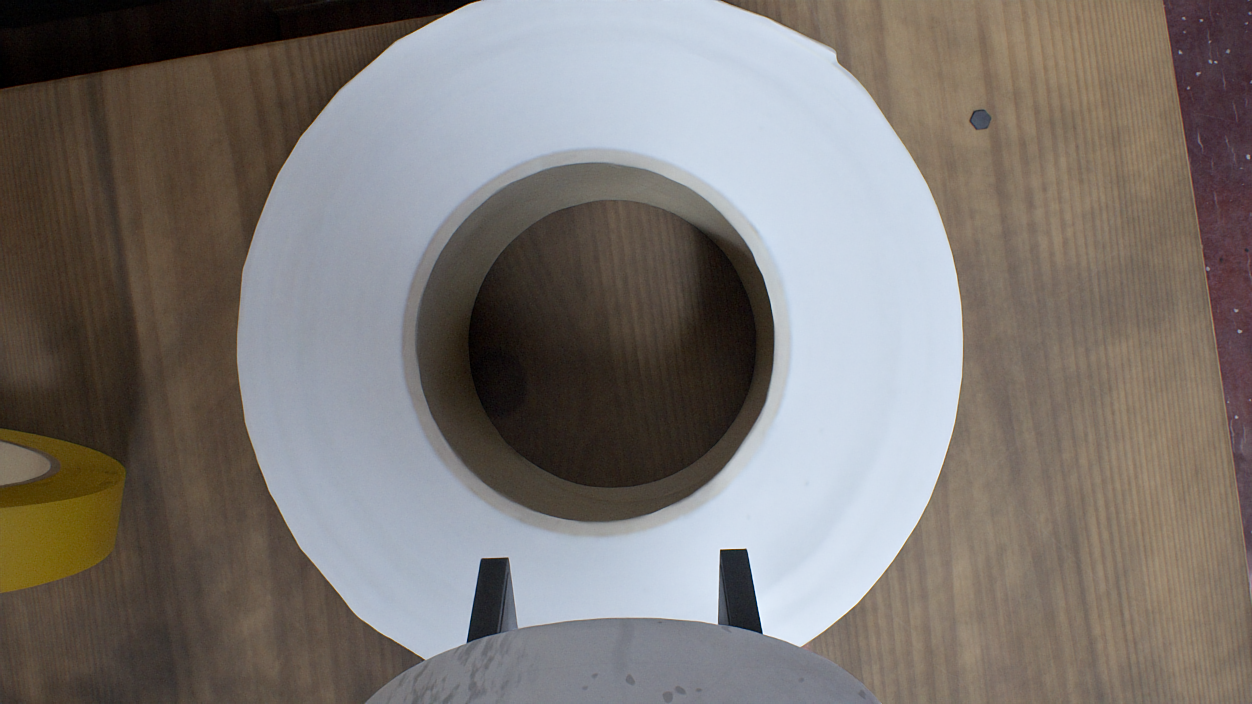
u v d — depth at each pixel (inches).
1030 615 9.78
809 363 7.71
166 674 10.12
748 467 7.74
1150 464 9.74
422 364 8.07
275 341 7.90
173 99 10.16
